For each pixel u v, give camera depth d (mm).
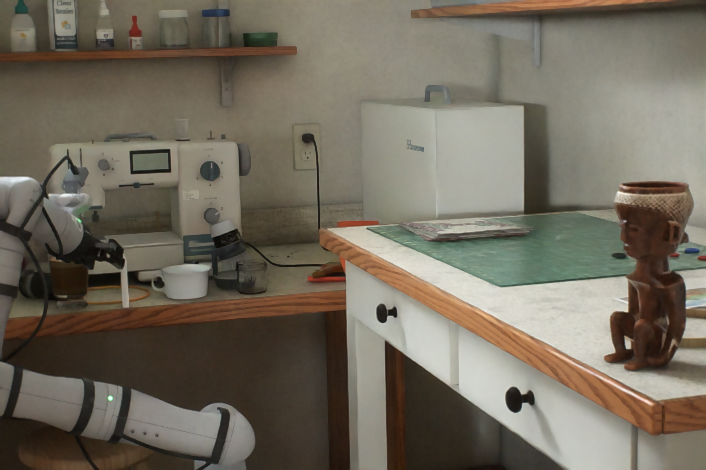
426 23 3081
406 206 2734
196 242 2616
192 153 2587
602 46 2624
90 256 2200
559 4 2214
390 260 2013
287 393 3117
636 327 1317
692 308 1615
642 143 2493
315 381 3134
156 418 2001
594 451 1404
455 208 2587
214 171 2590
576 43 2736
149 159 2567
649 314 1339
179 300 2406
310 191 3056
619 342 1360
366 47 3044
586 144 2724
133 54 2753
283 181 3032
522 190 2633
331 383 3079
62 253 2112
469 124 2570
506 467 3283
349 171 3079
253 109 2982
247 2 2940
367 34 3040
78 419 1946
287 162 3027
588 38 2681
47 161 2856
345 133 3061
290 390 3118
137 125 2905
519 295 1720
